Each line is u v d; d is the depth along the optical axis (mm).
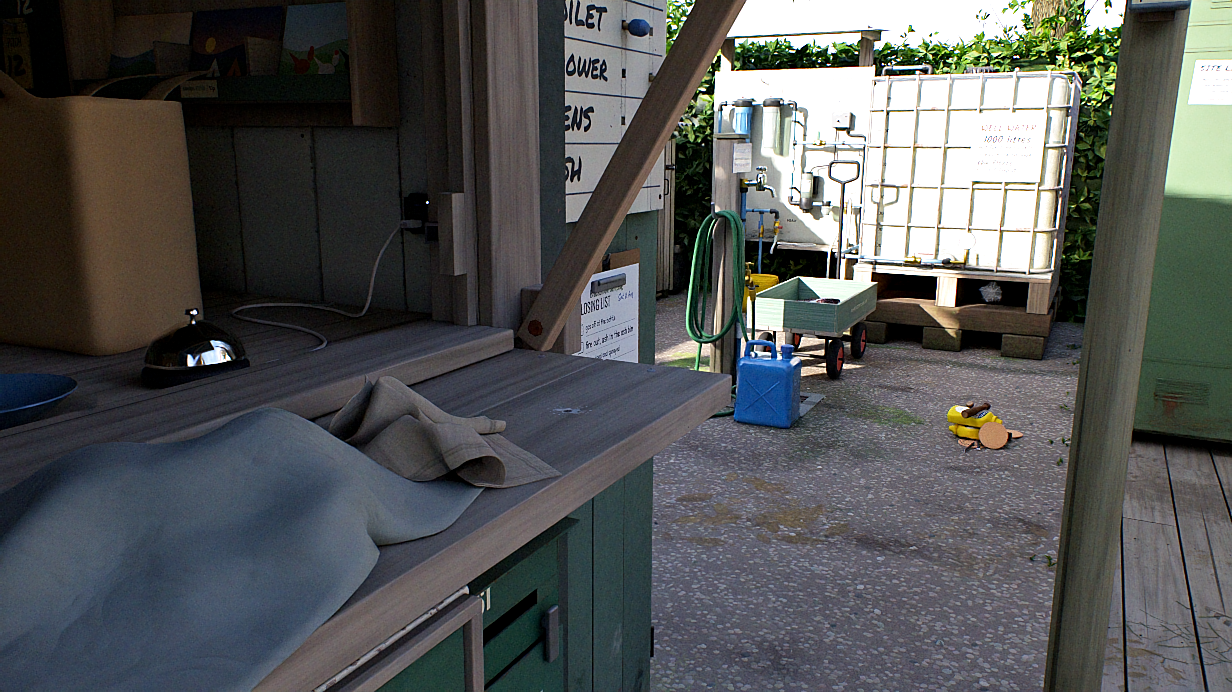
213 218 1277
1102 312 1279
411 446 577
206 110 1229
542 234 1047
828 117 6207
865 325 4870
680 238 7057
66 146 854
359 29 1016
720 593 2333
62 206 872
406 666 445
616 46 1309
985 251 4923
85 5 1237
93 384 797
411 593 463
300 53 1114
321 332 1016
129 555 428
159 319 948
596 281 1321
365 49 1027
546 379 833
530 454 627
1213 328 3294
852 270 6345
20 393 727
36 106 858
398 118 1085
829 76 6153
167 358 778
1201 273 3279
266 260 1246
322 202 1183
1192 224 3264
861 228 5274
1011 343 4911
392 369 775
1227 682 1984
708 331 5546
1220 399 3326
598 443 656
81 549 419
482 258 936
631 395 781
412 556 477
